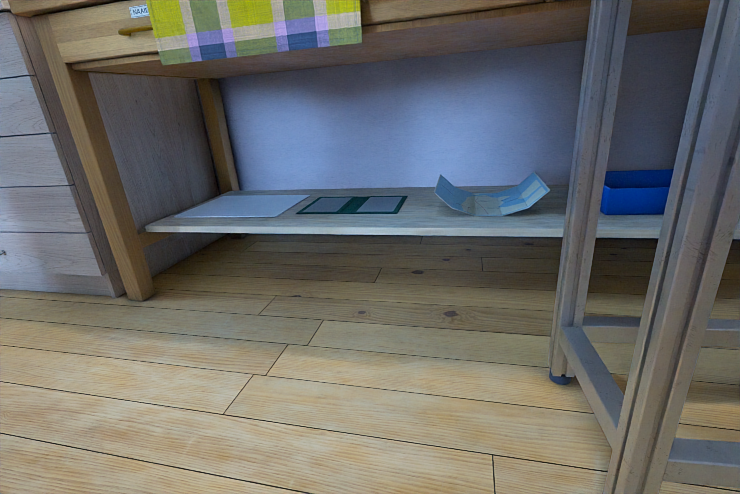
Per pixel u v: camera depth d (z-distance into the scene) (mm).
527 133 1408
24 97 1043
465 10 732
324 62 1281
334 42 769
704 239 353
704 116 322
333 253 1520
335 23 756
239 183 1776
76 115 1035
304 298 1180
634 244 1386
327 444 666
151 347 989
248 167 1734
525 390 752
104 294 1304
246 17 790
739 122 315
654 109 1289
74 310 1217
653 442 445
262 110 1619
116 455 678
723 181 333
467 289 1158
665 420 423
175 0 813
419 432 676
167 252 1495
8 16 966
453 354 873
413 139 1514
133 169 1335
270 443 677
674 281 366
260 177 1738
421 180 1567
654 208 969
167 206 1490
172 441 697
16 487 631
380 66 1444
